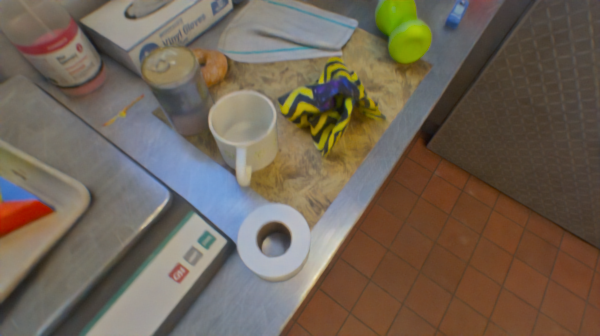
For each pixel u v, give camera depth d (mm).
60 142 334
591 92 883
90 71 465
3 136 336
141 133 455
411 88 507
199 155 439
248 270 365
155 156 436
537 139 1098
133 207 300
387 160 442
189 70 370
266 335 332
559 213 1276
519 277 1232
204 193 411
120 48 458
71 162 322
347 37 561
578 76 875
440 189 1415
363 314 1156
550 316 1164
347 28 574
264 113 419
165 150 442
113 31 467
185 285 323
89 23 475
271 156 413
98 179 313
